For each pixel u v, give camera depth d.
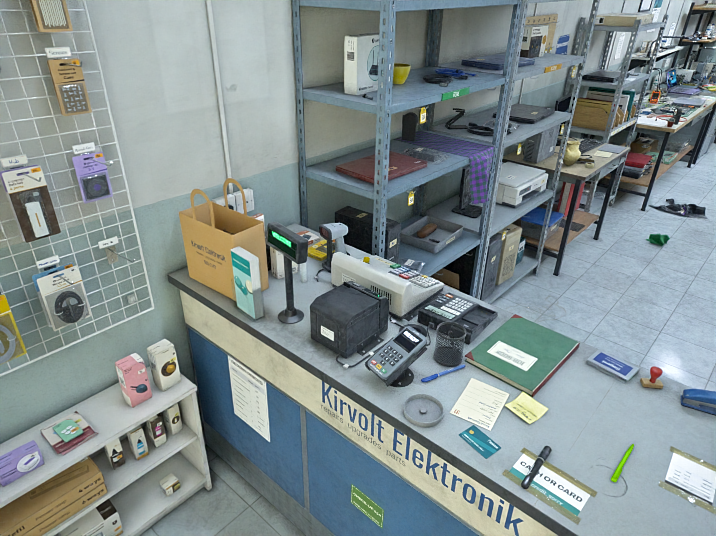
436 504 1.329
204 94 1.741
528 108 3.143
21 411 1.638
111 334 1.780
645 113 4.870
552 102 4.026
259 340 1.646
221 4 1.683
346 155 2.348
